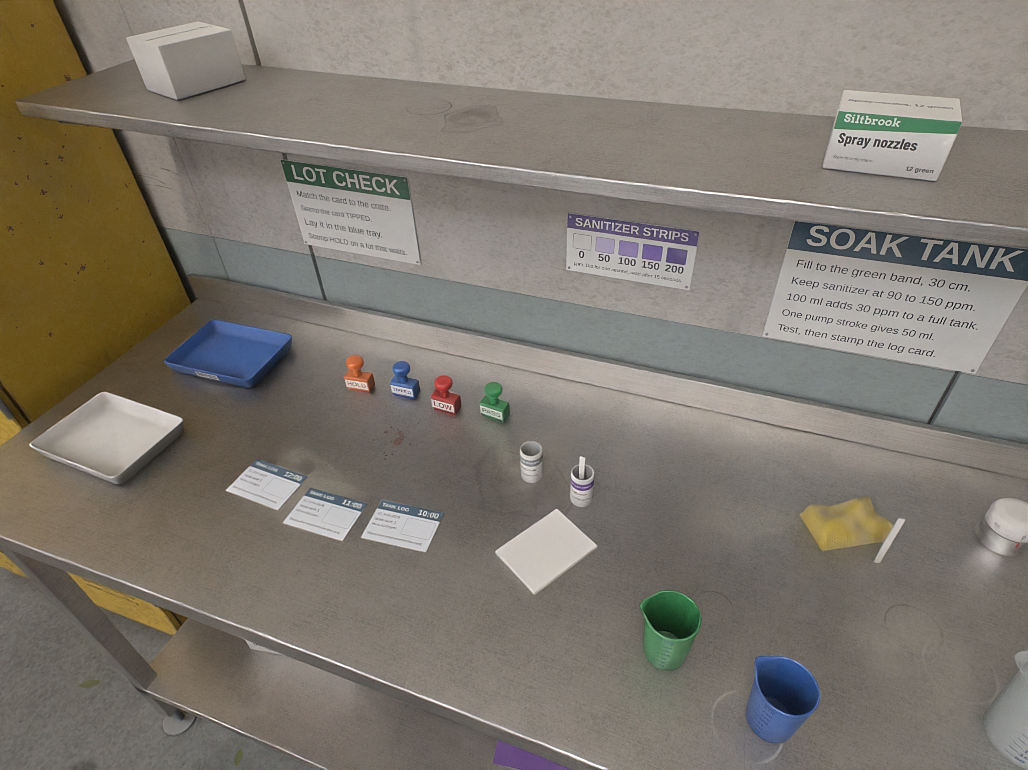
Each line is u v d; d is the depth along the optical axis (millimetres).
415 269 1230
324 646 844
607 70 881
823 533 927
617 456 1075
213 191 1290
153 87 963
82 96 965
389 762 1369
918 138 652
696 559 924
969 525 955
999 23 712
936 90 768
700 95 860
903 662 807
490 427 1136
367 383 1196
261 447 1117
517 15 878
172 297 1462
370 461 1084
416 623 864
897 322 958
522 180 742
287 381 1247
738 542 943
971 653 814
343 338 1345
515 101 902
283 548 960
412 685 803
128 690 1726
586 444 1098
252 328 1334
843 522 926
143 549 968
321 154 820
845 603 868
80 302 1264
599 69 884
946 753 731
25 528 1005
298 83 990
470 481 1045
